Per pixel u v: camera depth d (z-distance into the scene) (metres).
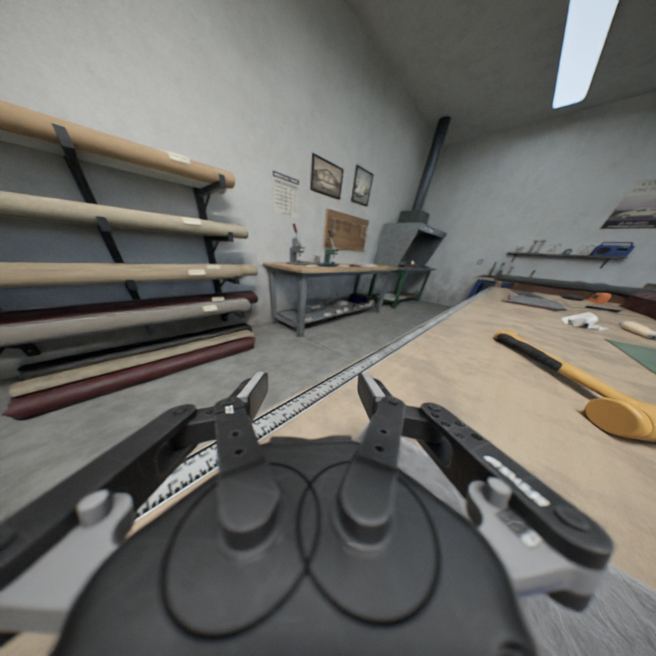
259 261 1.901
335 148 1.901
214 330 1.761
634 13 1.375
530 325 0.615
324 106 1.660
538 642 0.094
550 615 0.102
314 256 2.201
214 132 1.278
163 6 0.956
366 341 2.014
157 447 0.068
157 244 1.340
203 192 1.253
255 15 1.169
